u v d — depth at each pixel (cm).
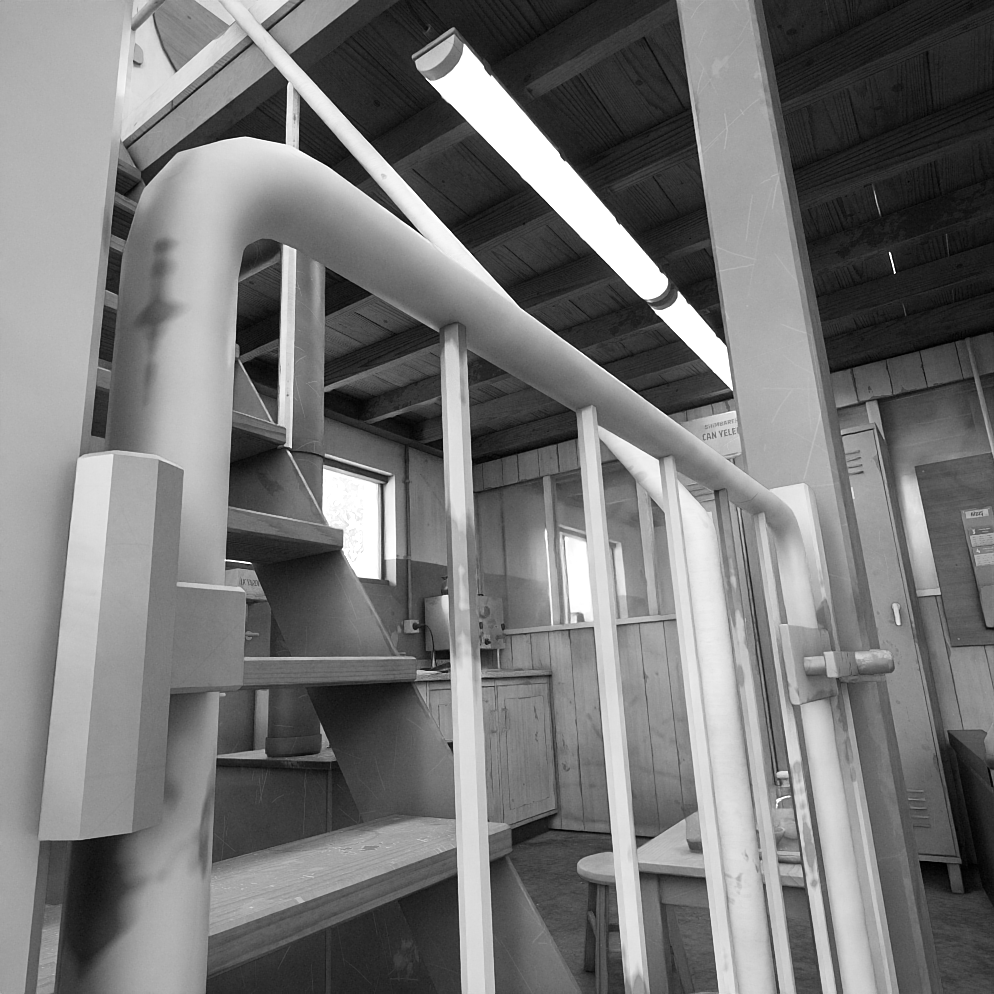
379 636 107.3
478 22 166.6
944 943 208.2
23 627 11.1
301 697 140.6
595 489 33.7
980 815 226.0
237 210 17.2
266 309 287.0
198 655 13.0
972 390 380.8
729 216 90.9
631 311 298.0
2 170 12.1
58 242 12.6
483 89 159.5
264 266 182.7
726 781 73.9
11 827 10.5
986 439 326.2
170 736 13.5
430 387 356.9
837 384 344.9
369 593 373.8
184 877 13.2
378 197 225.4
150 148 190.6
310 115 191.1
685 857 139.7
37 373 11.9
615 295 290.0
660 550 688.5
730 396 404.3
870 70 170.9
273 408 342.8
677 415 389.9
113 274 147.7
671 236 242.4
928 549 560.9
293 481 125.5
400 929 133.3
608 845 348.1
